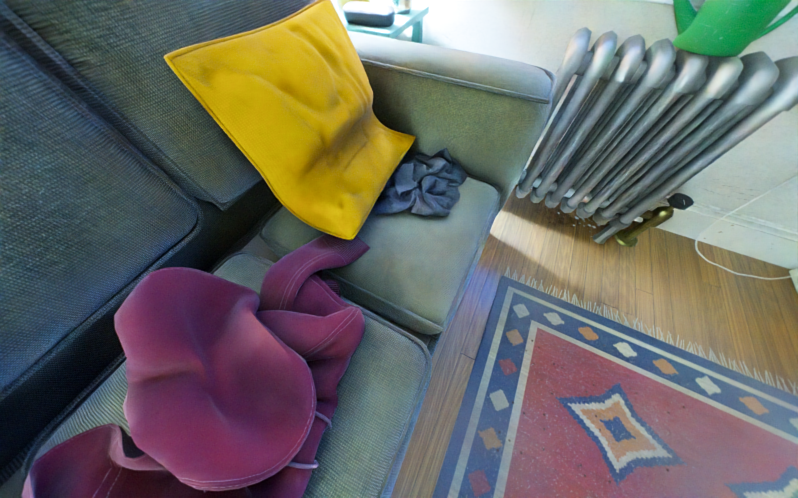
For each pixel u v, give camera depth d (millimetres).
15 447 414
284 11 408
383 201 556
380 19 640
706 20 482
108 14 259
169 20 298
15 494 390
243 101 316
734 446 617
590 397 677
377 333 401
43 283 280
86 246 301
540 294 842
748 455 608
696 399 672
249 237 666
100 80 277
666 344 751
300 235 505
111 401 350
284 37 355
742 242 897
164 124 327
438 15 799
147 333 250
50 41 247
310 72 363
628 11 616
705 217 889
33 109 243
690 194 866
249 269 465
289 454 252
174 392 250
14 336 271
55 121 257
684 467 597
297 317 324
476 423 647
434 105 540
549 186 874
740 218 847
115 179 304
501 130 517
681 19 505
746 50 581
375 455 316
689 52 534
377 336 397
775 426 639
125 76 285
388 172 544
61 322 304
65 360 431
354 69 441
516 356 736
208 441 226
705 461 602
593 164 807
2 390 291
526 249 948
